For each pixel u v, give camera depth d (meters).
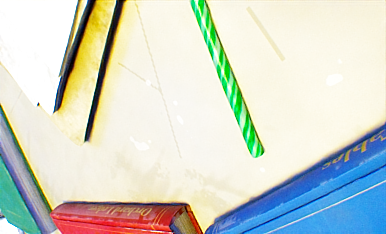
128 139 0.253
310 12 0.136
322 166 0.153
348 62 0.136
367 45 0.128
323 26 0.136
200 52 0.179
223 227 0.201
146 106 0.225
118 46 0.216
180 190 0.242
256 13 0.151
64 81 0.252
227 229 0.196
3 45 0.273
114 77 0.232
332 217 0.147
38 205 0.420
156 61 0.201
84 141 0.278
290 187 0.164
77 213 0.325
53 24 0.210
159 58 0.199
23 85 0.295
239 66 0.169
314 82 0.149
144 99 0.223
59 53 0.215
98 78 0.232
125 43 0.211
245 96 0.174
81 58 0.226
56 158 0.349
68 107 0.264
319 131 0.157
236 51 0.166
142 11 0.191
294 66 0.151
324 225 0.152
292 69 0.152
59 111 0.276
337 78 0.141
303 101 0.156
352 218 0.141
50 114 0.271
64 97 0.262
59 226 0.364
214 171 0.212
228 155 0.199
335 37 0.135
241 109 0.172
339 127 0.150
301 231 0.162
